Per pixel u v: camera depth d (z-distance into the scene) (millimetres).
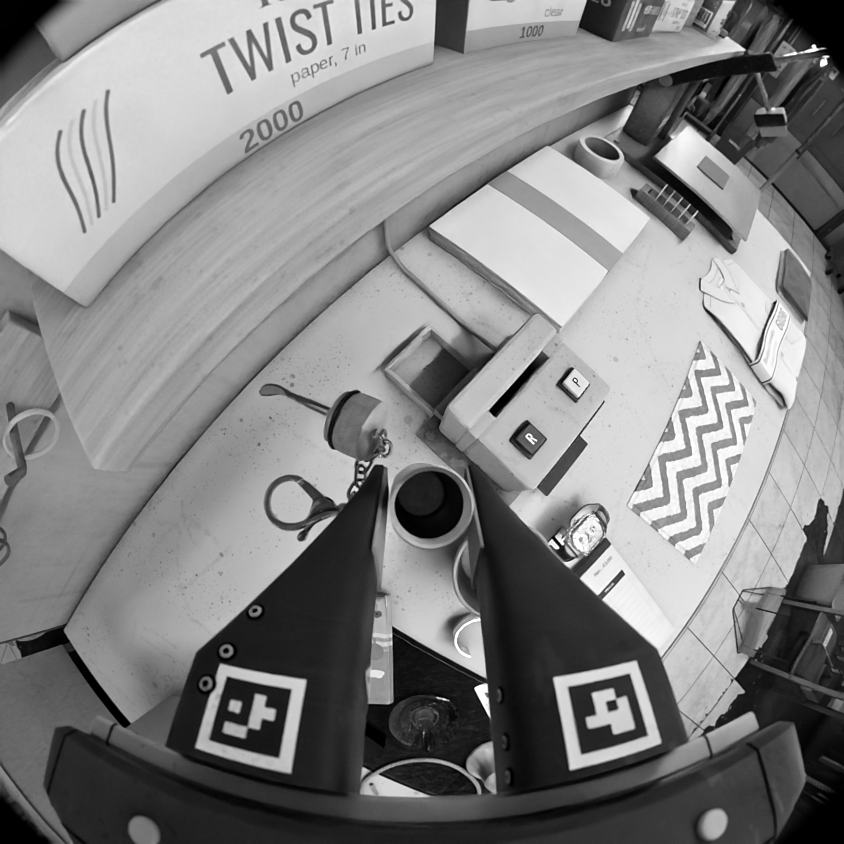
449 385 463
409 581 421
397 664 396
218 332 91
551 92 112
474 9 92
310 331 482
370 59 94
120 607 398
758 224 572
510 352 346
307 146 100
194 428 433
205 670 51
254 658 55
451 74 113
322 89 95
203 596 410
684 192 542
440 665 396
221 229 93
